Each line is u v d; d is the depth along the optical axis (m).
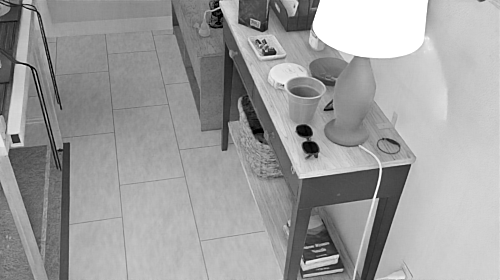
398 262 1.687
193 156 2.671
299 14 2.093
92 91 3.065
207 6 2.914
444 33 1.304
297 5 1.983
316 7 1.846
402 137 1.563
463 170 1.297
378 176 1.530
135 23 3.595
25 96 1.543
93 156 2.637
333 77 1.762
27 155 2.614
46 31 3.489
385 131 1.584
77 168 2.566
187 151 2.698
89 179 2.511
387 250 1.751
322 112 1.644
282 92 1.719
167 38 3.580
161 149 2.701
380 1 1.183
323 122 1.605
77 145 2.695
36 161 2.583
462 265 1.351
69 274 2.100
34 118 2.510
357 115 1.462
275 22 2.092
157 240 2.248
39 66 2.336
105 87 3.102
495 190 1.192
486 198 1.226
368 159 1.482
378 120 1.625
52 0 3.382
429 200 1.463
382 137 1.561
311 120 1.595
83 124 2.828
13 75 1.570
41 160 2.590
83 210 2.360
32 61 3.280
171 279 2.102
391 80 1.585
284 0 2.098
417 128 1.476
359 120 1.486
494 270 1.232
